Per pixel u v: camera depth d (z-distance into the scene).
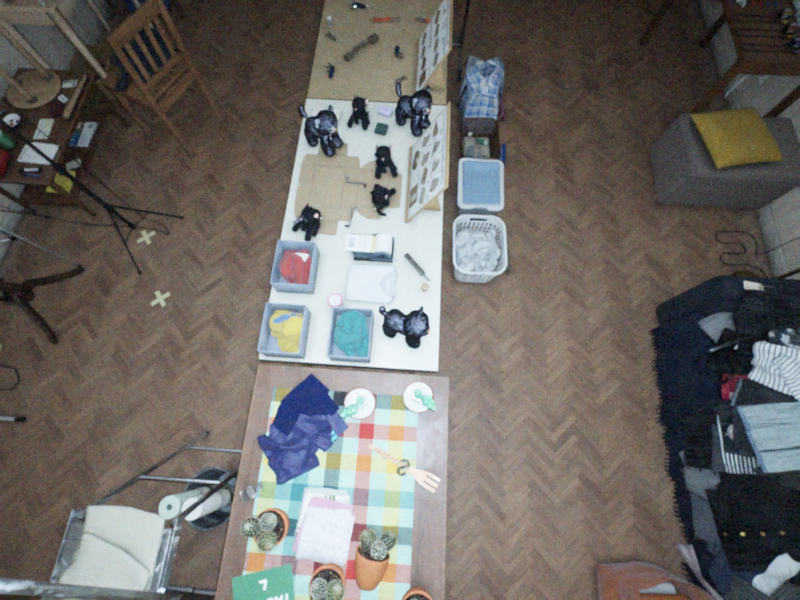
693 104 2.986
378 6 2.262
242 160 2.818
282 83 3.060
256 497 1.413
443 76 2.084
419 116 1.859
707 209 2.679
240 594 1.315
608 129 2.907
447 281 2.504
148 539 1.224
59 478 2.124
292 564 1.344
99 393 2.273
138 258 2.560
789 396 1.648
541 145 2.860
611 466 2.141
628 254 2.566
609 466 2.141
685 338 2.040
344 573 1.335
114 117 2.950
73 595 0.859
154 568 1.205
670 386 2.120
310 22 3.284
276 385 1.546
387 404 1.521
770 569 1.559
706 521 1.807
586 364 2.327
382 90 2.052
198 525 1.831
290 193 1.842
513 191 2.729
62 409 2.244
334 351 1.587
